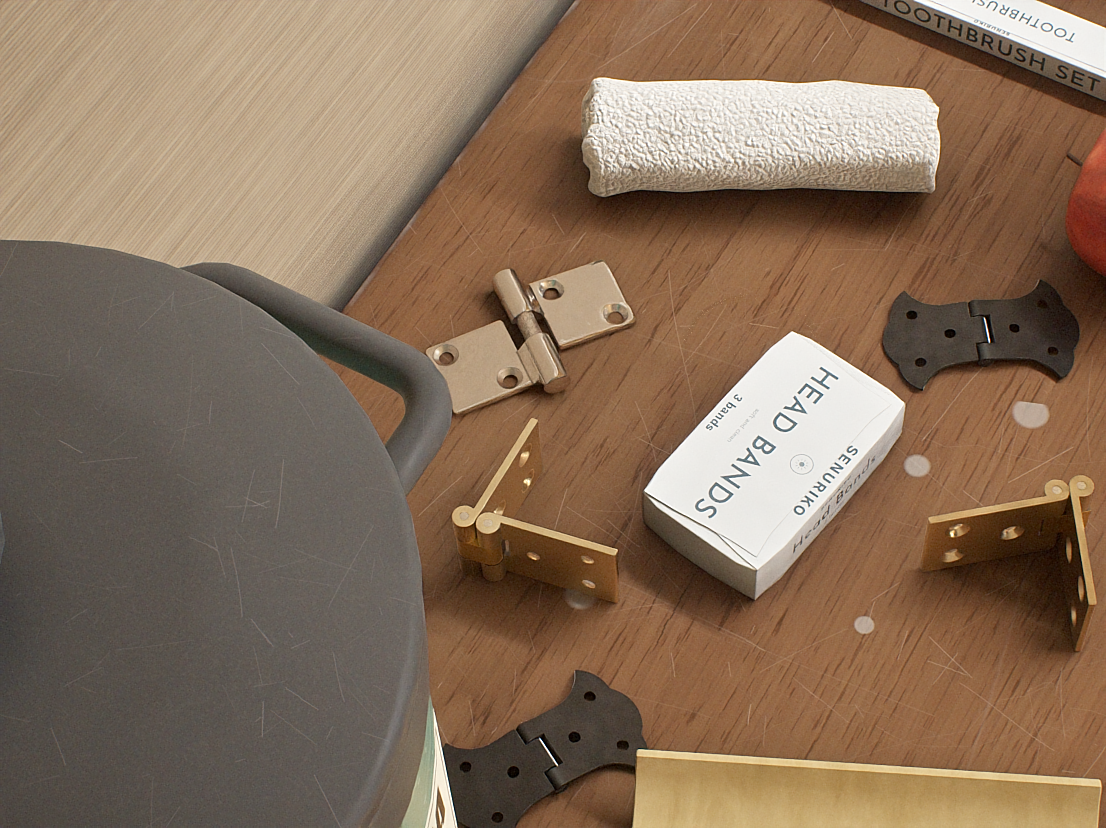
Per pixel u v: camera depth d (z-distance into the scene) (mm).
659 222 1017
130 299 543
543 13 1090
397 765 497
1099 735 883
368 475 519
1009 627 908
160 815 471
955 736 886
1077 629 893
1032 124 1037
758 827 858
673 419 964
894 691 896
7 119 741
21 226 774
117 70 786
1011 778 850
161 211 852
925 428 957
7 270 550
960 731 887
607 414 967
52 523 503
